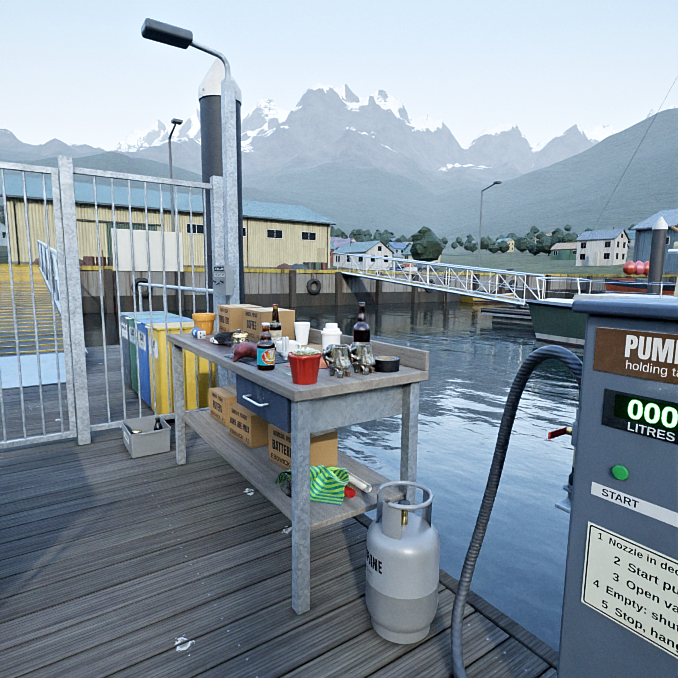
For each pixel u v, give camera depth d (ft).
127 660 4.841
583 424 3.585
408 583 4.916
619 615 3.451
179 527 7.388
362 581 6.128
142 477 9.186
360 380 5.530
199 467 9.688
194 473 9.398
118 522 7.520
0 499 8.238
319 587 6.001
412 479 6.329
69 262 10.305
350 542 7.020
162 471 9.474
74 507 7.987
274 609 5.599
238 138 15.499
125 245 11.068
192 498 8.349
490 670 4.763
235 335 6.878
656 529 3.207
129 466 9.705
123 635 5.196
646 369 3.184
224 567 6.393
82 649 4.975
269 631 5.253
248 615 5.521
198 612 5.538
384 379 5.716
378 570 5.033
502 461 4.925
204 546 6.880
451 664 4.833
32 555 6.620
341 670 4.743
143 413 13.385
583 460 3.605
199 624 5.349
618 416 3.354
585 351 3.536
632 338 3.244
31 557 6.573
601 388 3.452
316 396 5.176
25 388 16.132
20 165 9.673
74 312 10.476
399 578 4.918
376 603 5.104
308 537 5.449
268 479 6.735
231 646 5.035
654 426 3.167
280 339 7.568
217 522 7.548
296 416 5.189
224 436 8.502
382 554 4.974
